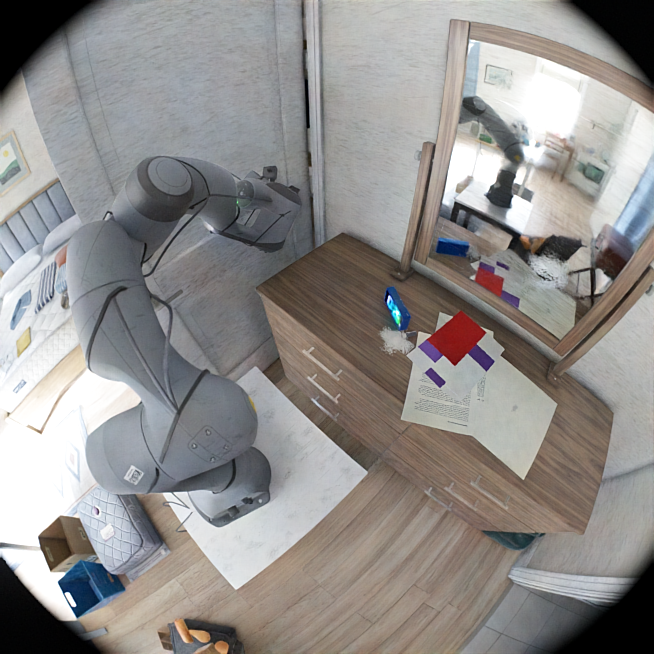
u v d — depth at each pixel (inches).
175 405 9.06
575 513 16.04
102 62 10.16
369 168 33.94
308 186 43.89
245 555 16.37
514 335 31.48
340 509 46.11
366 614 30.93
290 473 21.40
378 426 37.00
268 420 24.54
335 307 34.60
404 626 28.22
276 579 36.06
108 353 8.47
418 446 31.35
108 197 19.73
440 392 26.98
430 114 22.78
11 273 55.10
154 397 9.02
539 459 21.01
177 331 37.83
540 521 19.86
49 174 60.66
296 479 21.06
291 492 20.30
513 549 33.77
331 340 31.47
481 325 32.62
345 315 33.77
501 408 25.29
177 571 34.24
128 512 35.89
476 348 30.28
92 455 8.09
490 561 35.12
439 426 24.66
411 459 36.20
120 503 36.36
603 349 21.87
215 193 16.42
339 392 39.64
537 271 23.20
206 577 34.58
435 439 26.86
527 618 22.70
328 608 32.08
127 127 16.96
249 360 58.48
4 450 39.51
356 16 17.55
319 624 29.55
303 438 23.50
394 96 23.80
